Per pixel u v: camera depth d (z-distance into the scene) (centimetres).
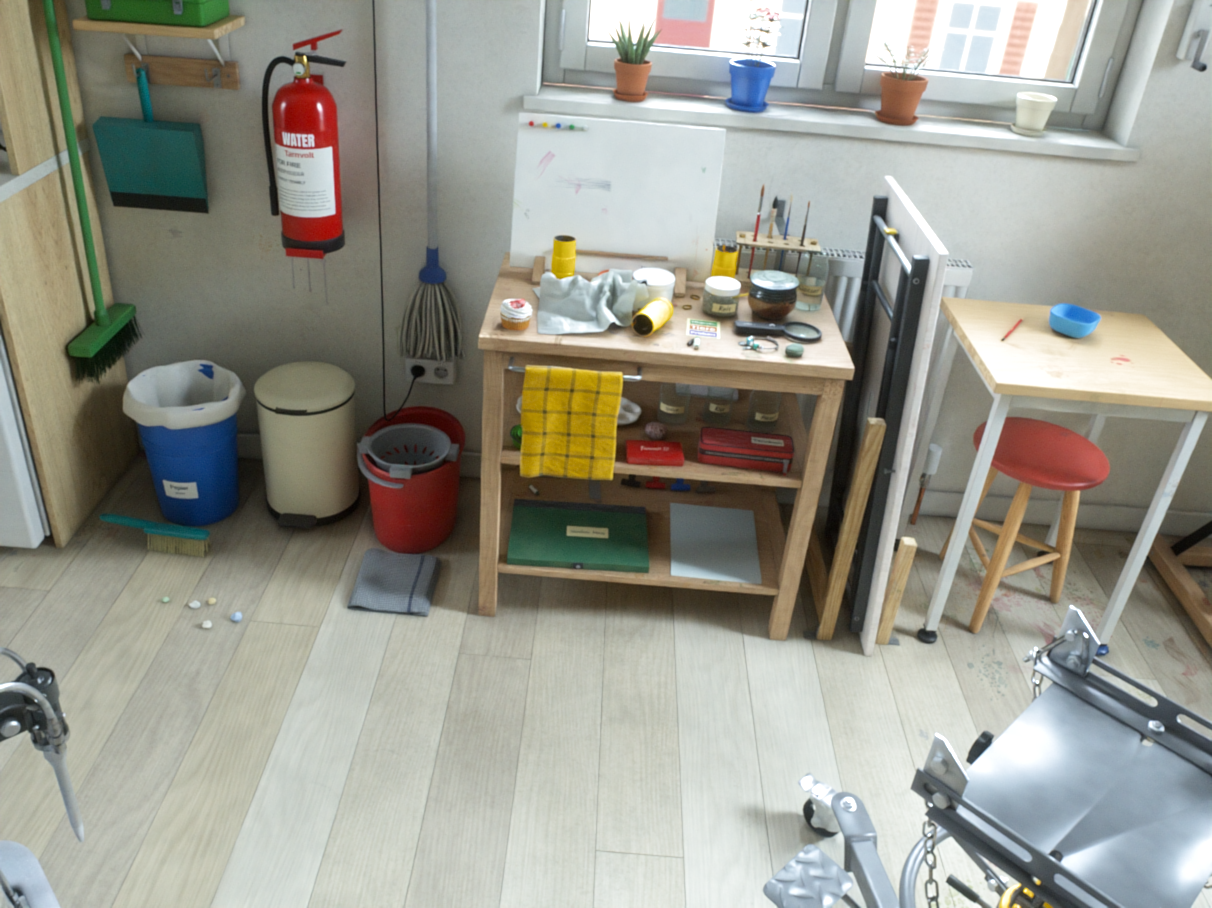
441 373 275.5
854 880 187.9
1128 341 230.9
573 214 231.0
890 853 193.6
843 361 206.3
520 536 243.4
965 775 105.4
